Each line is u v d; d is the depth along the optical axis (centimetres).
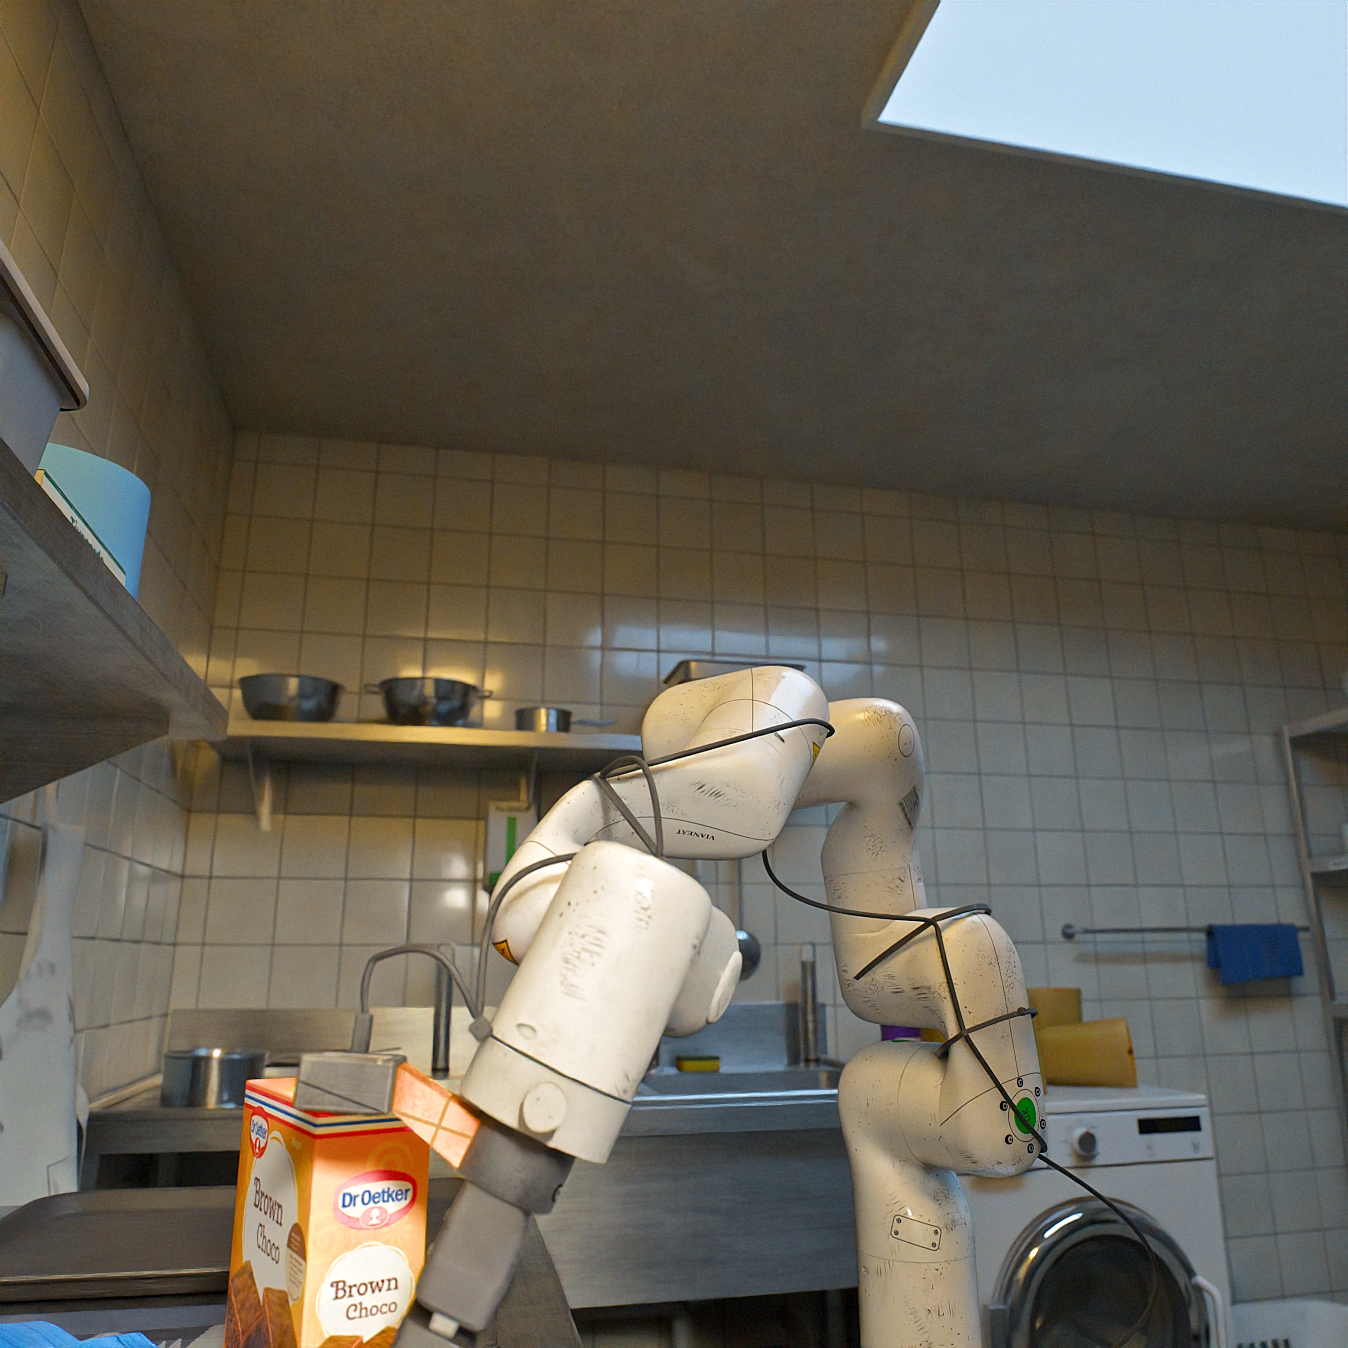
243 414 265.8
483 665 270.7
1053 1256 195.5
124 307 179.7
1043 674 305.5
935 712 294.7
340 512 273.5
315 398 258.6
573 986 46.3
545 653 275.2
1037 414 268.5
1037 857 289.5
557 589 280.6
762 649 288.6
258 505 269.4
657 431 276.3
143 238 187.9
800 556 299.0
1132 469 298.9
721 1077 242.2
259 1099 60.4
